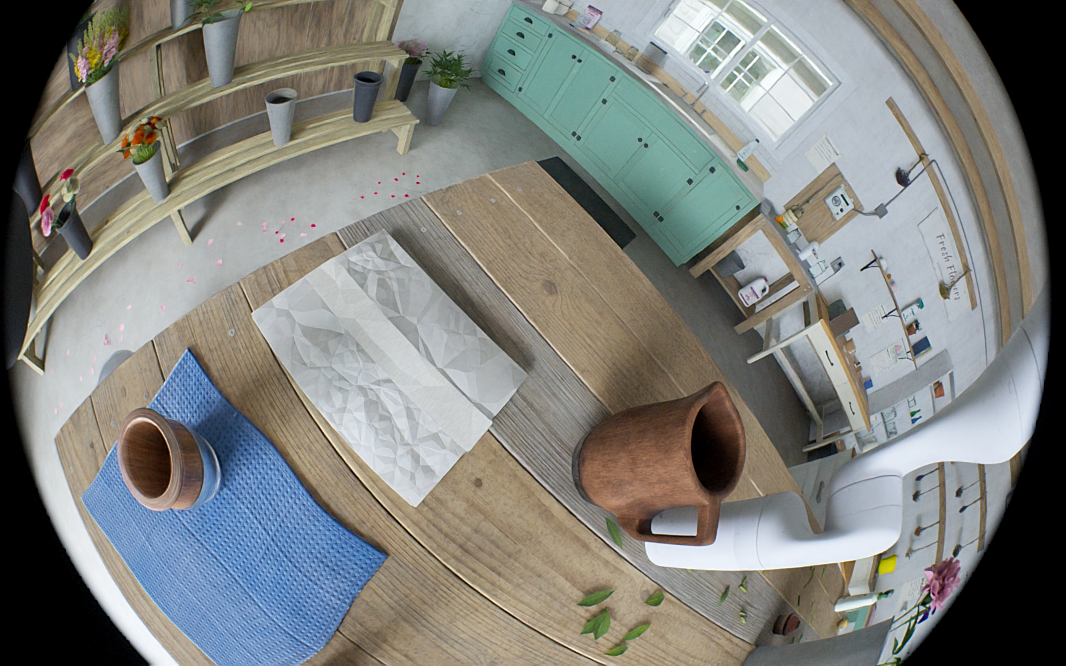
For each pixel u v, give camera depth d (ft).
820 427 7.195
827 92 4.589
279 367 0.895
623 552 1.064
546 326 1.478
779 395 7.814
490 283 1.460
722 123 6.807
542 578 0.901
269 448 0.748
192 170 2.752
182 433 0.470
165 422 0.404
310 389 0.885
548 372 1.364
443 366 1.140
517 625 0.761
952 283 3.150
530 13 6.530
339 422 0.882
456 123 7.029
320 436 0.860
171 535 0.373
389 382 1.024
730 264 7.684
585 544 1.033
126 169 2.371
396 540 0.797
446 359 1.158
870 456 0.500
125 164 2.287
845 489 0.524
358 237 1.272
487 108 8.000
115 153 1.905
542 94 7.766
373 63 4.952
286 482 0.724
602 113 7.075
